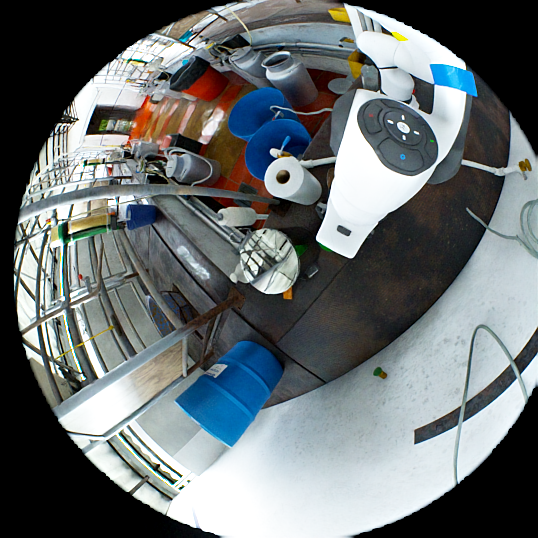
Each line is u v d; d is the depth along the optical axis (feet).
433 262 1.518
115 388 0.963
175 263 3.774
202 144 5.279
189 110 5.022
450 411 0.479
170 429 2.752
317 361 2.685
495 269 0.742
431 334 1.383
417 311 1.749
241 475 1.369
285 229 1.652
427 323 1.577
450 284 1.491
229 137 4.716
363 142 0.261
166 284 4.417
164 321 2.875
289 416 2.781
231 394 1.993
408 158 0.233
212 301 3.433
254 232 1.546
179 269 3.747
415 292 1.714
